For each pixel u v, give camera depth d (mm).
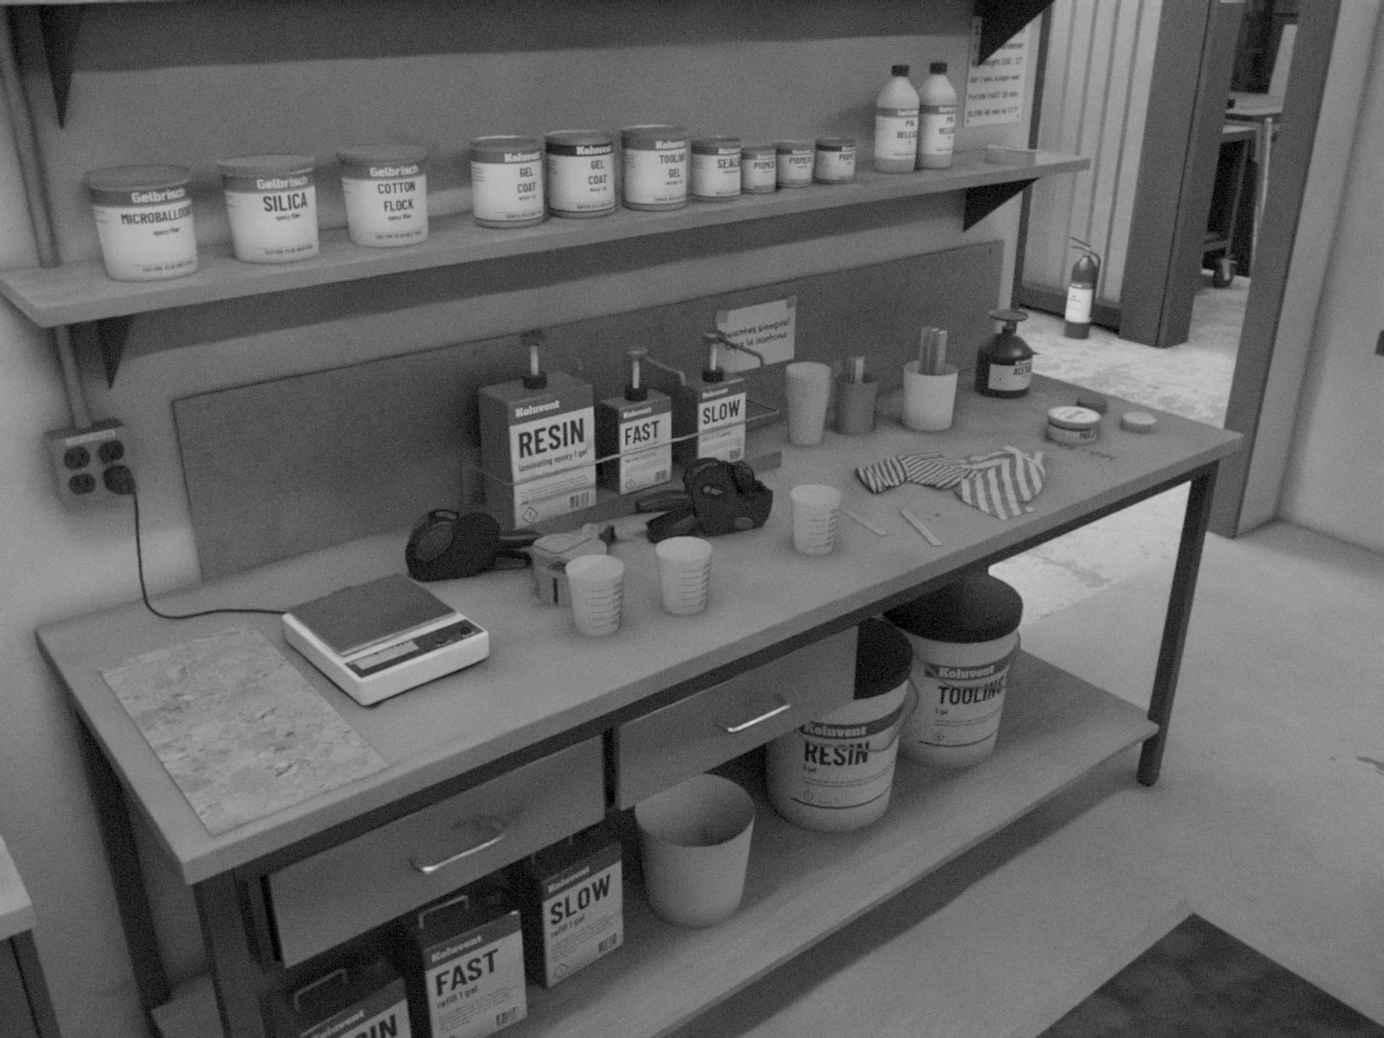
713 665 1790
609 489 2292
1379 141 3842
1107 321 6587
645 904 2334
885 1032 2283
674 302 2383
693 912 2260
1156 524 4372
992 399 2803
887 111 2387
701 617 1864
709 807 2396
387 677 1631
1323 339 4138
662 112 2223
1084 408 2611
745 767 2735
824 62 2423
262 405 1922
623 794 1811
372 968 1846
